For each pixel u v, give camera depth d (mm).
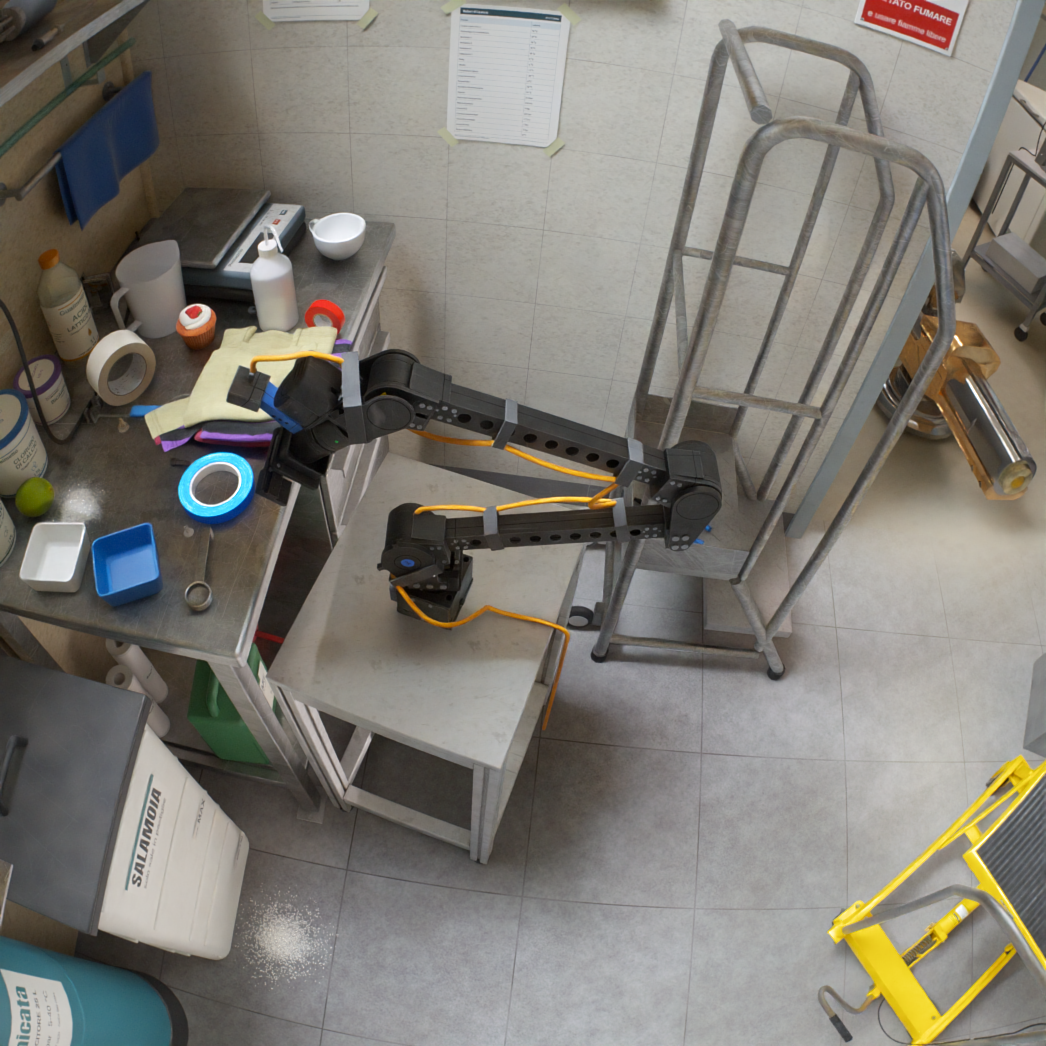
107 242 1394
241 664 996
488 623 1216
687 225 1433
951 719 1965
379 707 1121
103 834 908
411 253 1639
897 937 1598
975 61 1072
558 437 924
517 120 1355
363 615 1205
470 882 1658
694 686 1990
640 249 1575
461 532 1090
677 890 1675
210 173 1477
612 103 1306
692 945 1595
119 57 1205
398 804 1620
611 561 2059
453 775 1808
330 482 1464
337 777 1557
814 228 1465
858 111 1228
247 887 1588
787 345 1729
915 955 1518
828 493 2402
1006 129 3314
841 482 2434
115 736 996
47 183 1116
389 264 1667
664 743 1894
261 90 1313
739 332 1719
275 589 1792
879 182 1281
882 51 1112
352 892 1616
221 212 1388
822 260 1525
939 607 2183
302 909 1576
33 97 982
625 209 1499
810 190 1394
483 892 1647
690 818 1783
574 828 1754
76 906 838
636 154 1391
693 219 1496
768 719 1947
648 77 1251
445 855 1691
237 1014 1400
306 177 1487
